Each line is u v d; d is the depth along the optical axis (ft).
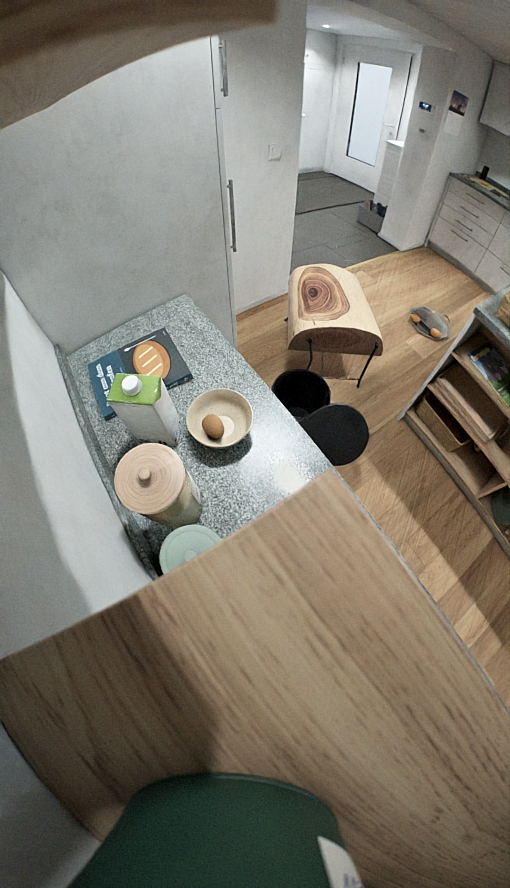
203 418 2.208
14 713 0.270
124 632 0.354
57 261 1.911
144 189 1.849
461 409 4.272
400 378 6.124
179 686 0.323
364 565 0.392
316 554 0.401
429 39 2.007
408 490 5.102
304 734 0.287
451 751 0.241
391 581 0.379
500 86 2.695
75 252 1.951
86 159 1.395
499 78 2.483
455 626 3.991
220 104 1.479
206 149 1.793
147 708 0.305
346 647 0.343
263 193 4.573
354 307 5.107
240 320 6.839
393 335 6.651
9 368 1.252
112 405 1.769
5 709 0.270
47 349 2.231
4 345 1.290
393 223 7.889
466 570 4.406
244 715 0.304
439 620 0.348
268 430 2.301
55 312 2.252
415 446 5.459
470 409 4.159
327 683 0.322
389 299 7.213
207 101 1.415
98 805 0.204
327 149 10.527
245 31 1.732
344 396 5.937
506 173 5.322
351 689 0.315
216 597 0.379
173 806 0.178
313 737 0.284
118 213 1.902
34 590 0.646
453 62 2.454
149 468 1.491
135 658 0.338
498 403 3.411
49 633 0.584
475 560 4.466
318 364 6.271
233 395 2.259
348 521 0.419
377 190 8.209
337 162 10.767
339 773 0.251
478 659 3.642
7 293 1.642
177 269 2.689
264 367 6.248
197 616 0.367
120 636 0.351
